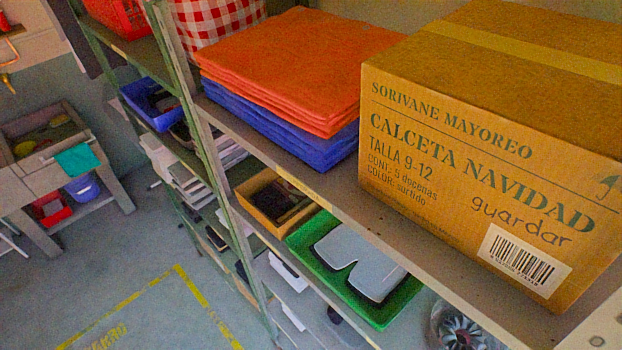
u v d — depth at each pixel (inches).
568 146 13.16
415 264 20.61
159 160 68.44
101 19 51.93
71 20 87.14
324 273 37.73
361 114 20.95
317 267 38.31
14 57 93.16
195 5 34.58
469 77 16.70
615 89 15.05
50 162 90.66
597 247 14.38
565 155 13.42
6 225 109.32
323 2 39.38
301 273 38.18
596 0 22.14
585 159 12.96
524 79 16.18
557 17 20.34
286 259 39.63
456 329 31.14
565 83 15.68
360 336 47.87
